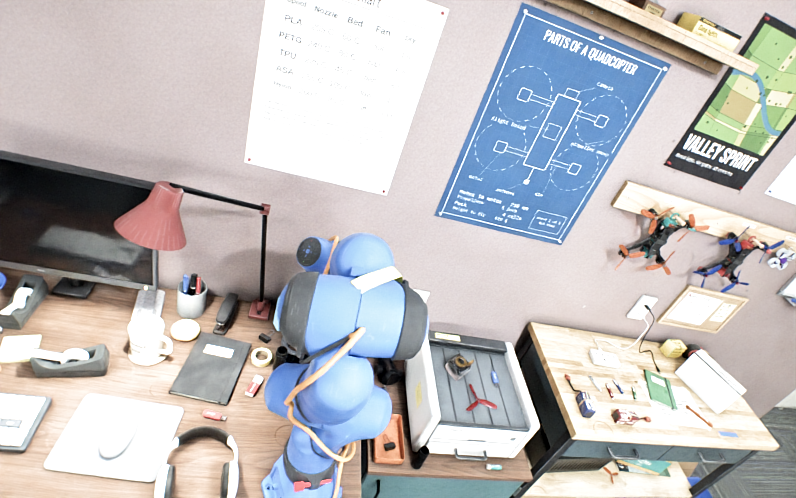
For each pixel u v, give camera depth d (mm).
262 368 1263
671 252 1555
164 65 1008
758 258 1629
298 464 922
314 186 1241
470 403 1350
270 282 1428
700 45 1001
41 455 905
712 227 1481
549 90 1151
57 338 1122
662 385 1598
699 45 1001
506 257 1480
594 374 1539
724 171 1367
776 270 1683
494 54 1082
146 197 978
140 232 825
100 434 976
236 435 1085
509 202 1345
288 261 1386
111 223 1006
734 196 1436
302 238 1341
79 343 1133
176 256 1327
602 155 1285
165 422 1048
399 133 1176
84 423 982
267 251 1355
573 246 1485
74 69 988
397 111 1139
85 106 1039
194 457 1011
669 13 1066
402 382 1539
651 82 1167
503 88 1134
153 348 1139
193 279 1275
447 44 1055
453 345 1519
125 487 915
